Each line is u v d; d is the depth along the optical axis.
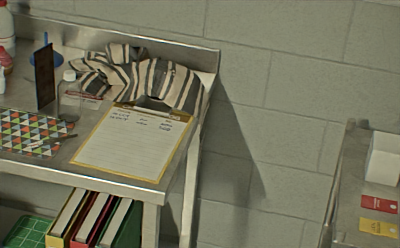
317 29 2.053
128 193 1.733
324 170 2.312
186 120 1.959
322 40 2.068
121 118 1.940
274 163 2.338
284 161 2.326
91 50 2.230
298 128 2.246
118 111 1.966
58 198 2.627
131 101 2.014
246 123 2.277
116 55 2.091
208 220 2.531
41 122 1.896
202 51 2.149
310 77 2.141
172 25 2.144
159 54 2.186
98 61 2.083
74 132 1.876
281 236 2.500
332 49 2.076
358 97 2.143
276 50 2.116
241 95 2.225
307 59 2.111
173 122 1.946
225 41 2.135
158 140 1.873
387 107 2.141
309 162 2.307
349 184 1.863
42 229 2.575
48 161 1.769
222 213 2.500
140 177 1.744
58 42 2.239
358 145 2.011
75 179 1.745
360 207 1.792
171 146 1.856
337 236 1.674
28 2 2.205
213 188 2.448
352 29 2.030
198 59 2.167
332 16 2.022
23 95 1.997
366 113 2.167
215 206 2.490
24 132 1.854
